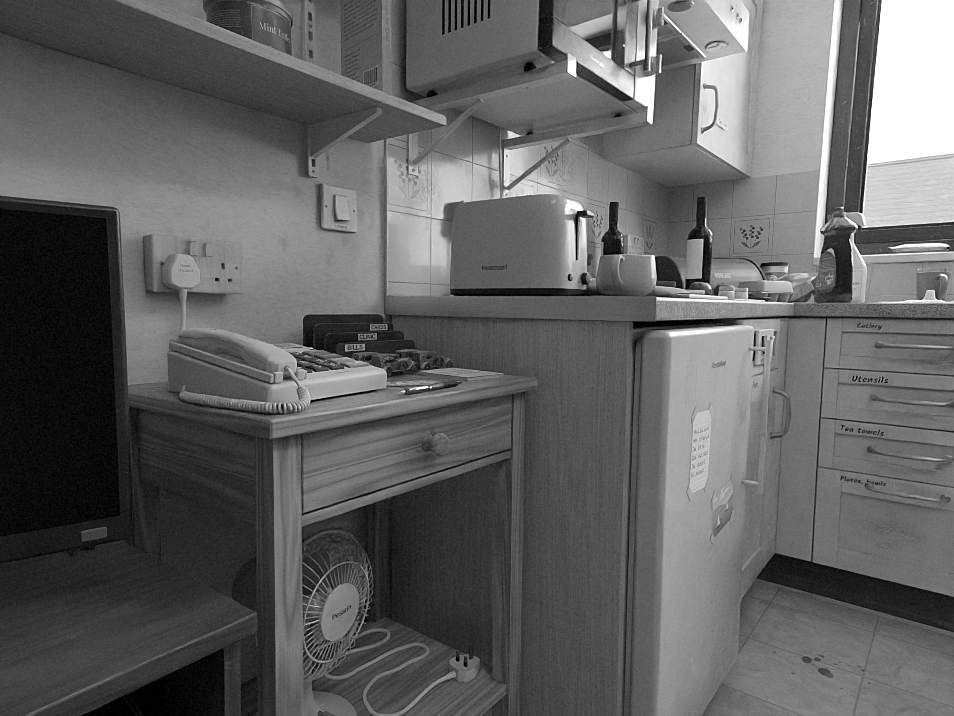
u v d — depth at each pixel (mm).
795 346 1785
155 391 846
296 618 711
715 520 1241
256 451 690
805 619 1731
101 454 631
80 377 615
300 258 1158
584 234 1202
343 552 1292
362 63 1063
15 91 806
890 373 1653
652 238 2454
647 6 1285
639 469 1027
